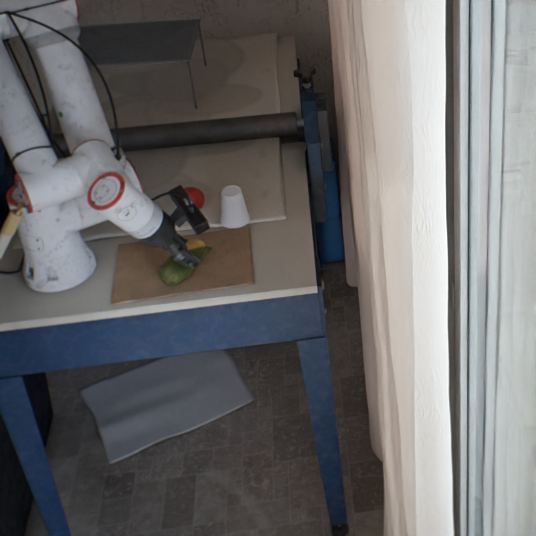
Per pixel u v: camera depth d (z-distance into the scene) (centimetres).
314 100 235.3
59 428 280.1
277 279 198.8
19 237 193.5
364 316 233.2
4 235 179.8
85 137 193.4
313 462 268.5
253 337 204.7
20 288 197.0
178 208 189.3
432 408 159.0
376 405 249.4
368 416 283.1
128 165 199.2
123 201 172.0
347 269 326.5
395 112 121.3
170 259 194.7
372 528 249.6
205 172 234.6
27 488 252.1
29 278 196.0
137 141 238.1
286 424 280.7
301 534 248.2
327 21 328.2
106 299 193.8
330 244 341.9
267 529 249.6
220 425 280.6
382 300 152.2
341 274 341.3
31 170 173.3
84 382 296.2
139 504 256.8
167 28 272.5
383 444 185.5
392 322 143.0
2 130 175.7
